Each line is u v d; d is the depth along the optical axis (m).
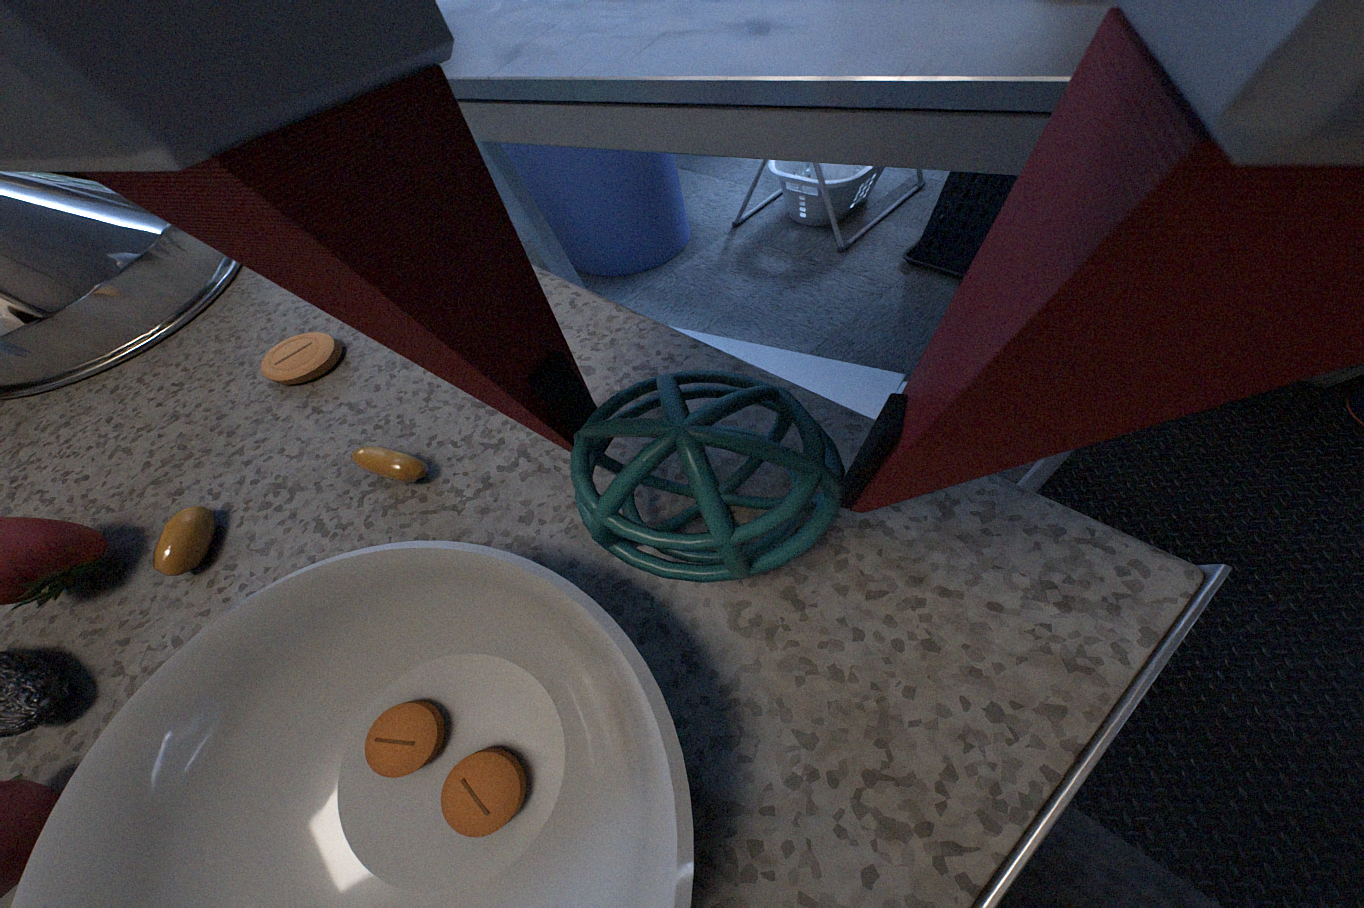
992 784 0.067
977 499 0.090
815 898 0.064
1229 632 0.756
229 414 0.138
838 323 1.239
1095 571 0.080
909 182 1.509
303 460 0.123
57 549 0.102
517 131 0.342
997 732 0.071
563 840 0.065
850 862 0.066
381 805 0.073
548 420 0.074
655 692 0.057
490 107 0.330
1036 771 0.067
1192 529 0.844
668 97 0.271
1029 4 0.236
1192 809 0.656
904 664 0.077
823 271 1.353
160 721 0.068
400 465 0.107
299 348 0.141
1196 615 0.074
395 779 0.075
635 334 0.128
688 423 0.057
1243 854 0.626
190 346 0.160
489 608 0.081
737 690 0.079
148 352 0.162
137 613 0.106
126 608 0.108
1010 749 0.069
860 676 0.077
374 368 0.138
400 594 0.081
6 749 0.094
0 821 0.073
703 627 0.085
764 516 0.058
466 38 0.355
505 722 0.077
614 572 0.093
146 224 0.161
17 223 0.141
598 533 0.065
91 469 0.135
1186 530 0.844
